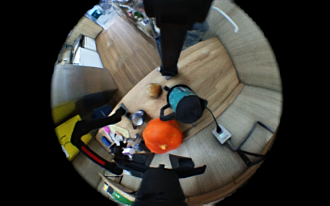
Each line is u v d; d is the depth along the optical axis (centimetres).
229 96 43.2
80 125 8.8
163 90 43.4
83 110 52.3
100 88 77.5
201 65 39.4
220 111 40.8
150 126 32.1
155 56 118.4
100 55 108.3
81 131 8.2
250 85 26.8
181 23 5.7
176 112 23.1
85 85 47.1
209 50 36.3
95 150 44.6
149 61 120.6
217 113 41.8
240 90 35.7
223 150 18.7
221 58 37.1
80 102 38.8
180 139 31.0
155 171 5.3
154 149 30.3
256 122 10.2
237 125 22.4
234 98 37.3
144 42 109.9
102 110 92.2
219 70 39.6
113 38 99.1
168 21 5.7
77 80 31.9
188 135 44.9
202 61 38.7
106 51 107.7
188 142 40.7
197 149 31.0
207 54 37.3
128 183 16.4
